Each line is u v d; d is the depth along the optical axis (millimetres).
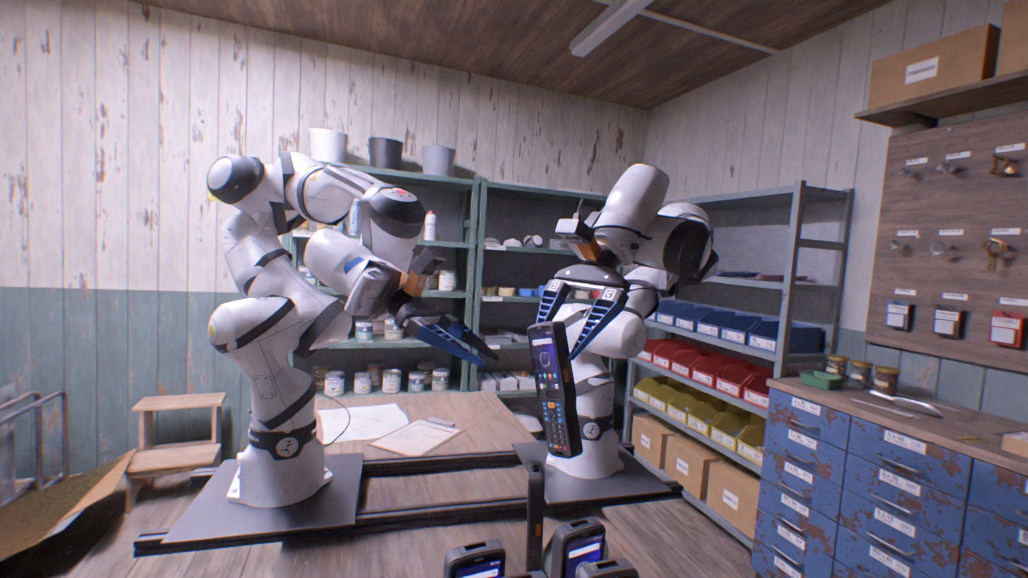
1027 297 1568
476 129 3223
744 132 2788
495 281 3369
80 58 2430
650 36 2492
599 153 3589
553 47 2701
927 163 1857
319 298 907
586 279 710
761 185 2651
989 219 1669
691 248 748
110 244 2548
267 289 906
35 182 2411
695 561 2222
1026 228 1577
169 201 2626
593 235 685
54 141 2423
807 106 2397
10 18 2319
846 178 2193
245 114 2720
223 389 2811
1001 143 1646
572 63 2908
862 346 2097
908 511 1446
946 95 1609
